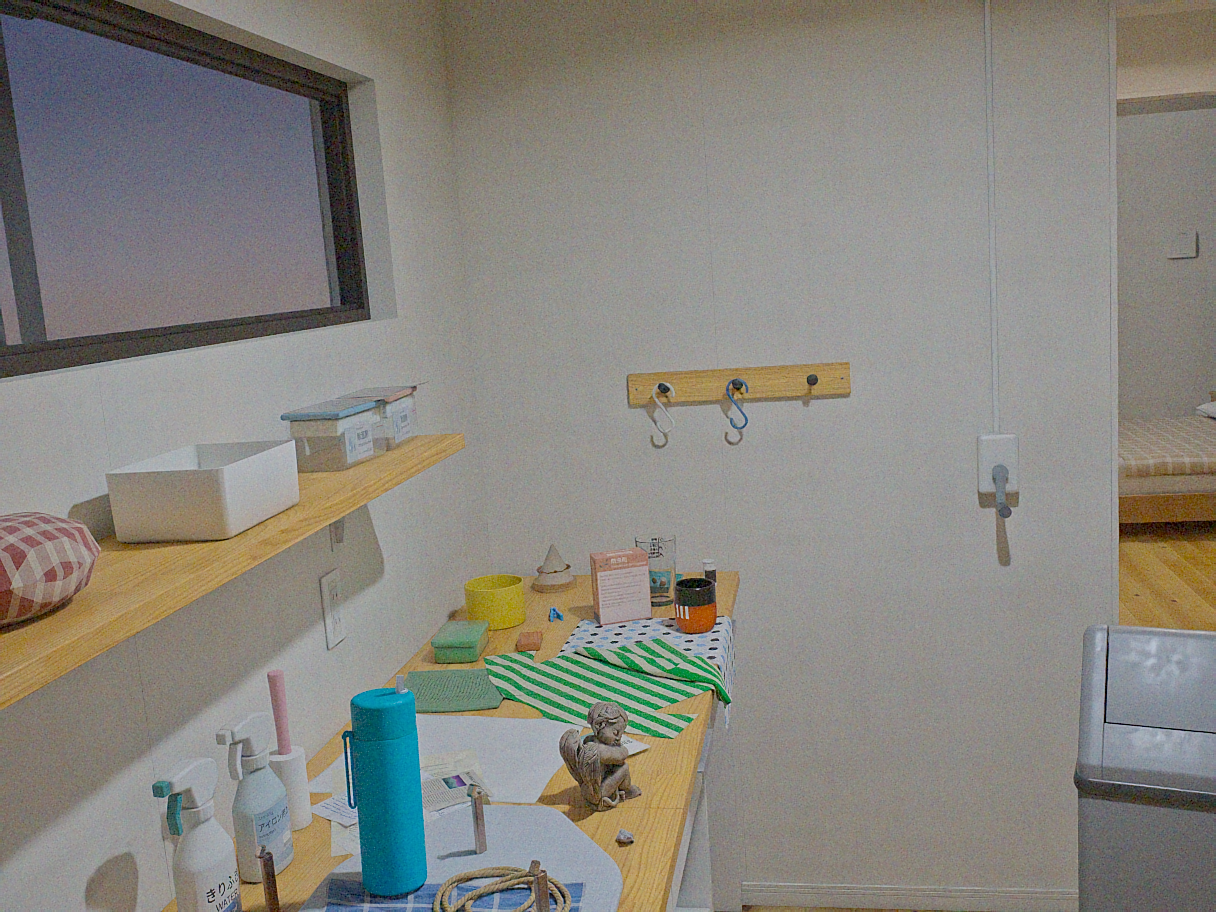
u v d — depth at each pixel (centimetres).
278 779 149.2
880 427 264.8
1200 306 790.0
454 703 201.0
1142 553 573.0
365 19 220.0
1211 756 199.0
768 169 259.7
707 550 276.6
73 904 125.4
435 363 251.5
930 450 263.8
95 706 130.6
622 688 202.8
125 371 139.1
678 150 262.4
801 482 270.0
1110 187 247.5
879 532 268.8
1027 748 271.2
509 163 269.4
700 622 227.4
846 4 251.2
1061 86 246.5
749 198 261.4
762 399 268.4
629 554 238.3
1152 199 784.0
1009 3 245.6
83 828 127.6
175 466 142.0
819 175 258.0
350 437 168.6
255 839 144.7
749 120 258.6
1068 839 273.1
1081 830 209.0
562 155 267.0
